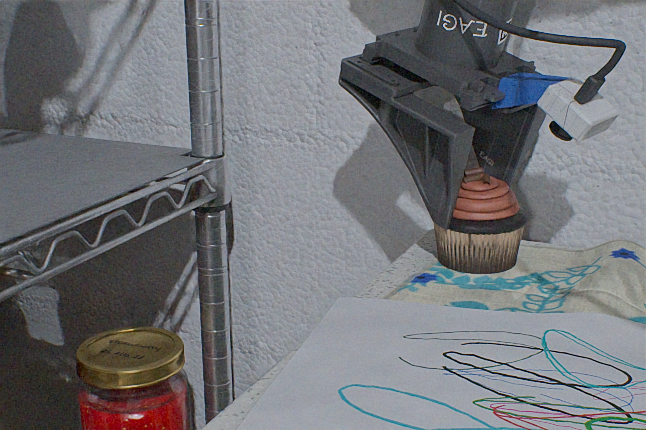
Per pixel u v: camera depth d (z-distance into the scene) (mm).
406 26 714
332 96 757
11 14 876
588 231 697
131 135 856
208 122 723
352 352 505
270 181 806
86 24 842
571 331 524
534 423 431
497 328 533
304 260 813
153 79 828
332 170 776
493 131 648
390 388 465
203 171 730
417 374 479
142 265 894
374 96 613
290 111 777
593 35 656
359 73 596
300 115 774
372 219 773
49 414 1011
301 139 782
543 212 708
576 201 695
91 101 865
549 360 491
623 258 611
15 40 883
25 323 987
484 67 589
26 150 756
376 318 548
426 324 540
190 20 700
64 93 876
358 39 734
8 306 991
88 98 865
